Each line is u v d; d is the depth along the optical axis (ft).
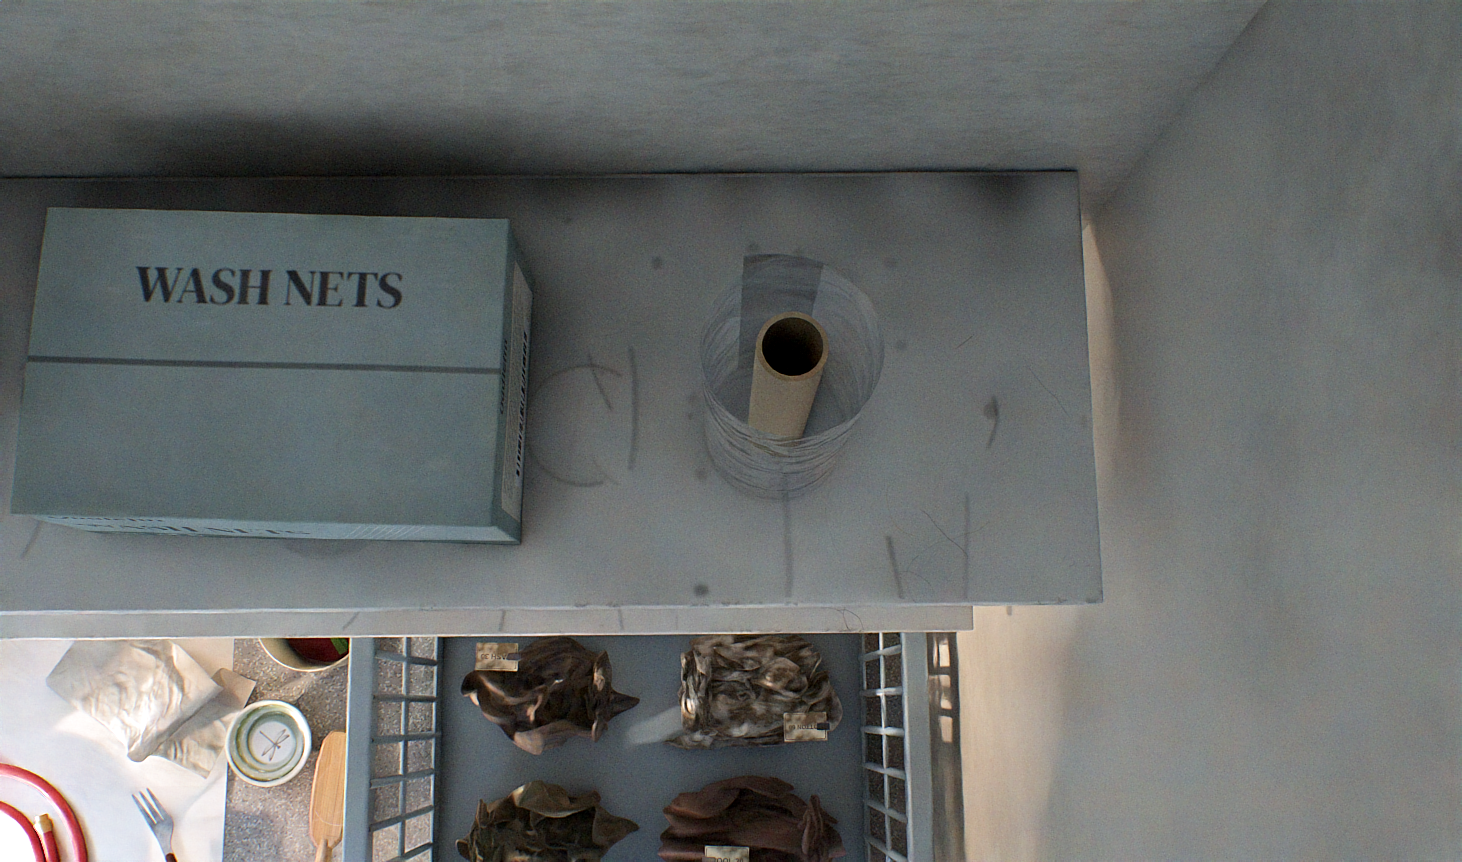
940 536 2.274
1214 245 2.003
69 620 3.411
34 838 4.825
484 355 2.025
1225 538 1.969
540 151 2.292
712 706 4.683
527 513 2.277
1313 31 1.665
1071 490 2.289
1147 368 2.321
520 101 2.096
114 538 2.265
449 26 1.856
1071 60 1.975
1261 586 1.839
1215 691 2.014
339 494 1.987
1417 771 1.430
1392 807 1.485
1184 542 2.143
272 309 2.035
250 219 2.058
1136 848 2.406
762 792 4.590
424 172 2.381
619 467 2.291
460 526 1.980
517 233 2.363
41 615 3.413
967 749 4.058
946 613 3.427
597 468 2.291
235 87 2.037
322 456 1.995
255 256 2.049
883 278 2.353
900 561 2.266
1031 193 2.381
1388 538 1.488
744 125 2.194
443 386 2.015
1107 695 2.579
